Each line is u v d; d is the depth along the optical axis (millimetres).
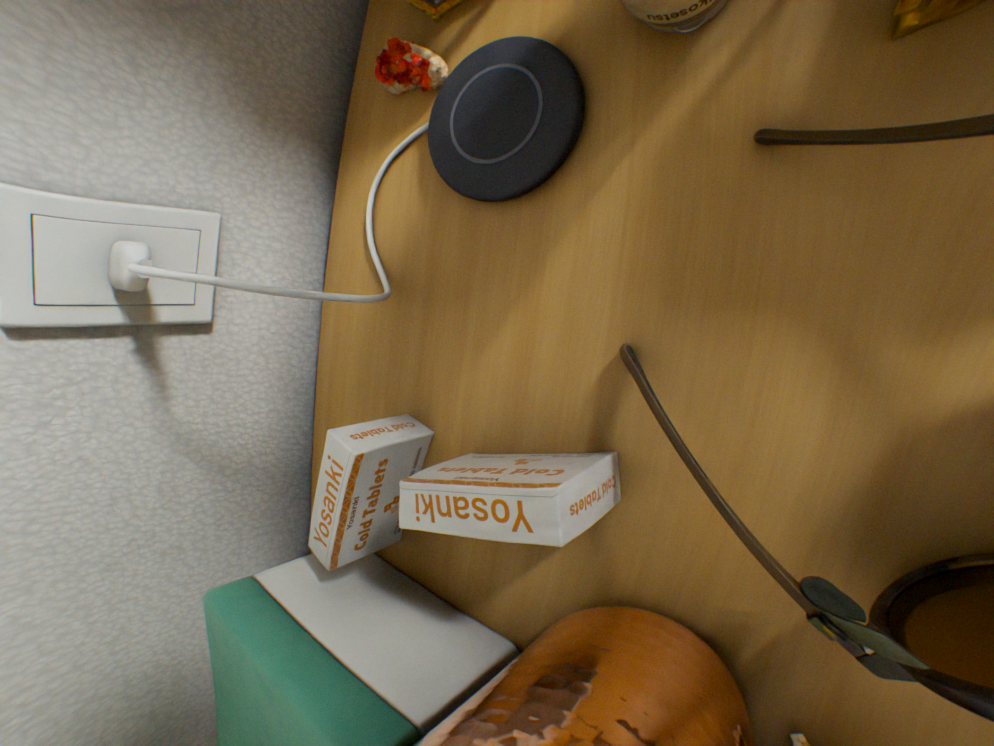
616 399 205
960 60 124
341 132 324
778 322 160
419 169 268
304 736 176
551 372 225
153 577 273
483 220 243
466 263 252
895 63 130
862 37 134
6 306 183
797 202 150
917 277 129
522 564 241
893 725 142
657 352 192
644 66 181
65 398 216
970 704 100
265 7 249
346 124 309
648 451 197
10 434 198
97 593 244
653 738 123
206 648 314
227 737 248
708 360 179
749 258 165
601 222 204
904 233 130
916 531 133
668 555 192
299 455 360
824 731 152
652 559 197
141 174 223
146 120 217
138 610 266
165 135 228
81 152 197
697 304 180
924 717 138
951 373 126
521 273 231
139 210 222
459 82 233
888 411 136
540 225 223
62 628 233
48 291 194
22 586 215
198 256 258
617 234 199
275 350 325
